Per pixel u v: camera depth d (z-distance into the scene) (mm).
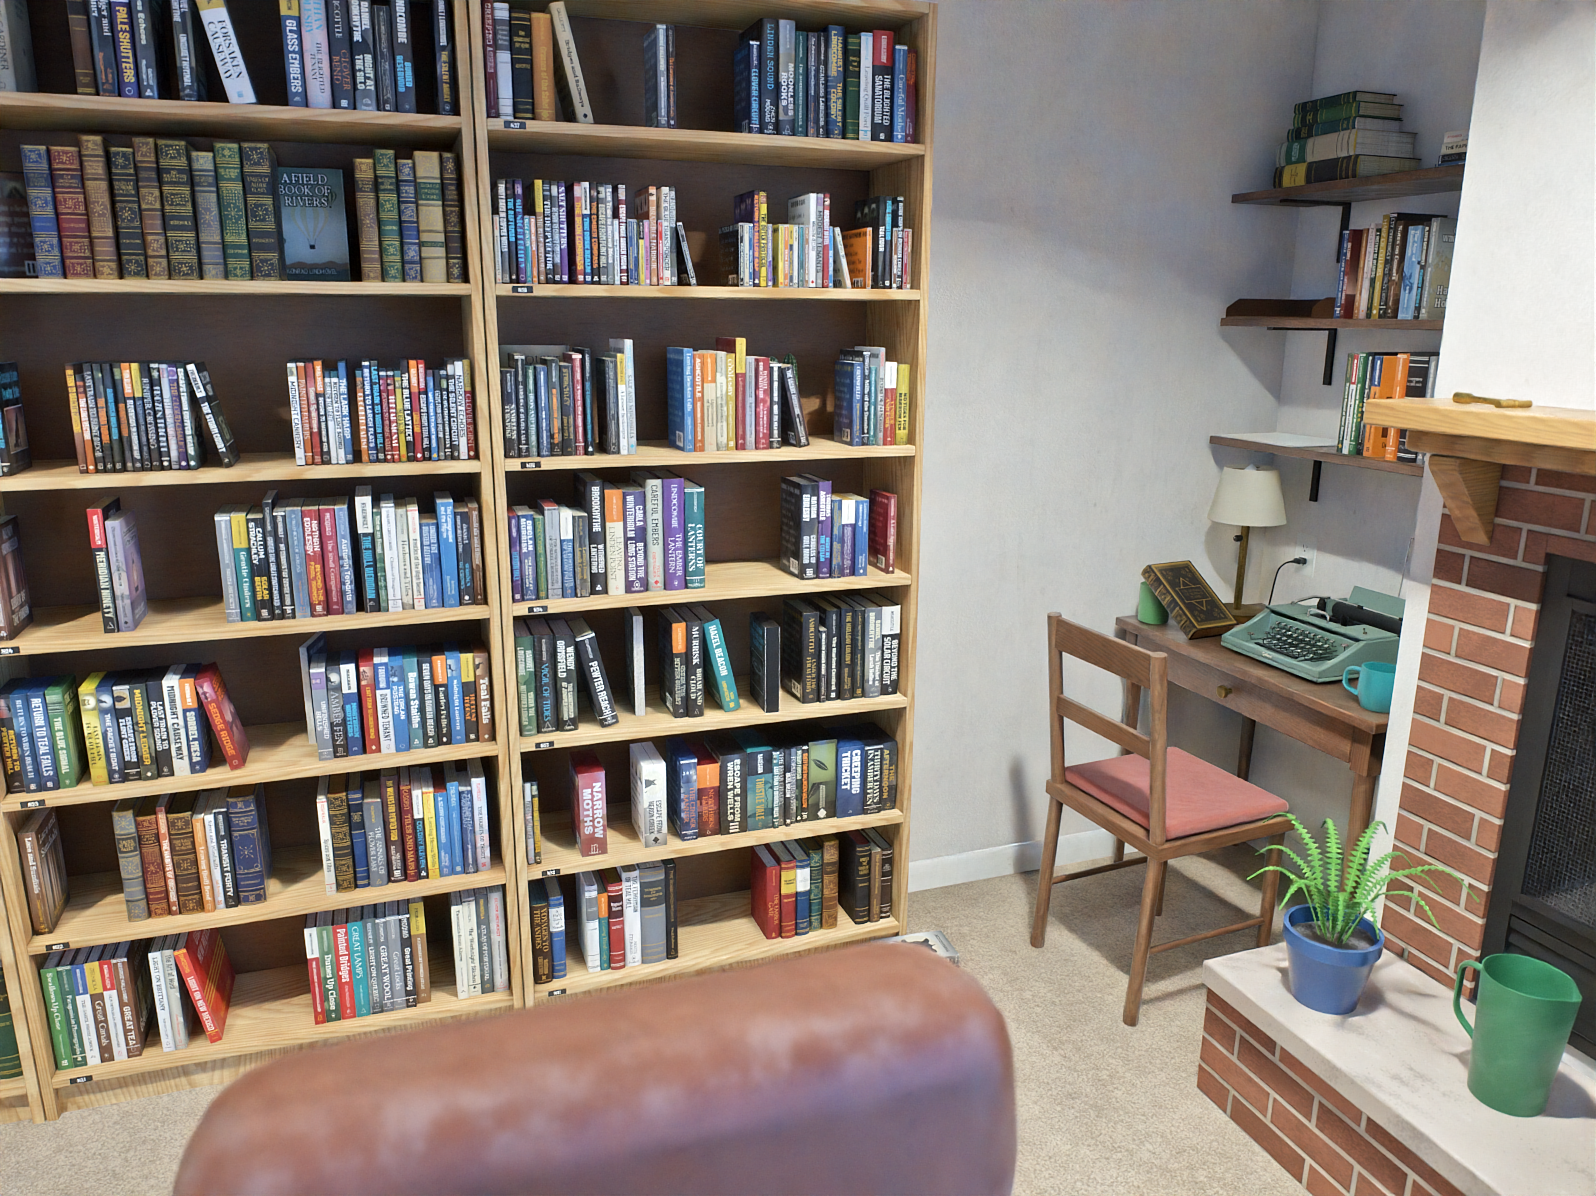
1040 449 2902
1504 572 1946
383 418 2100
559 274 2153
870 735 2684
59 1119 2165
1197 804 2511
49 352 2112
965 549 2894
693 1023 801
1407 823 2178
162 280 1906
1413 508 2738
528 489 2475
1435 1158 1716
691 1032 790
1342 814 3022
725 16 2286
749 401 2343
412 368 2096
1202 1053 2259
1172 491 3073
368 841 2280
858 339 2654
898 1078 799
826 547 2468
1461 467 1898
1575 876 2034
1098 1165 2074
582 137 2112
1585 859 1847
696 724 2430
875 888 2717
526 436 2202
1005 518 2914
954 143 2635
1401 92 2676
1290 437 2954
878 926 2722
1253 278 3004
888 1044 807
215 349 2206
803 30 2395
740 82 2250
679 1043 781
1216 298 2979
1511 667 1946
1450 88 2553
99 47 1830
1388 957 2215
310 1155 685
